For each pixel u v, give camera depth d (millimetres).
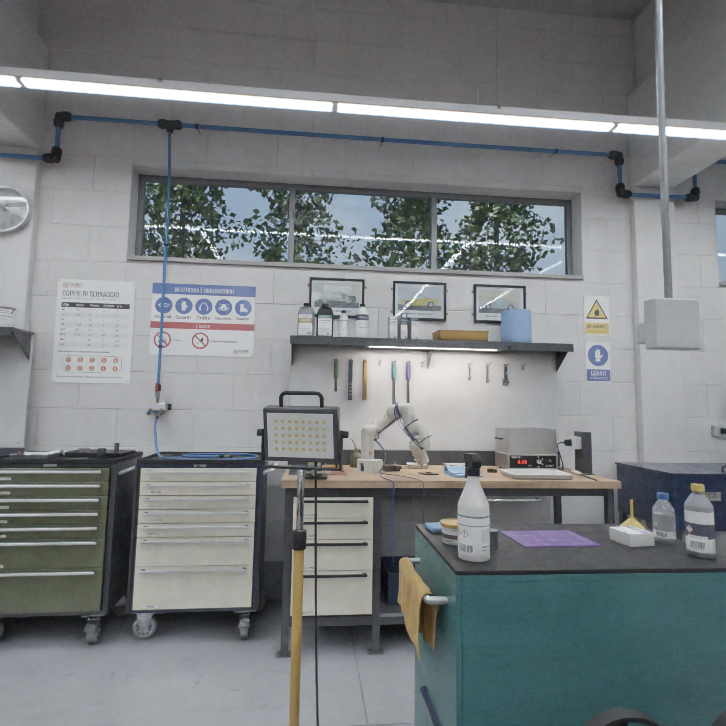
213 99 2636
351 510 2618
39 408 3218
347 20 3681
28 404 3213
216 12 3585
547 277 3628
